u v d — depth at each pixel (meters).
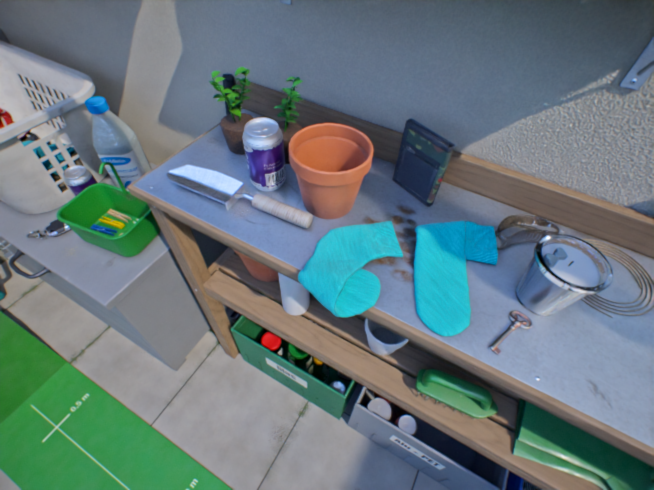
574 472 0.632
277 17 0.640
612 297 0.508
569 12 0.437
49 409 1.116
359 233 0.554
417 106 0.621
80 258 0.874
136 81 0.990
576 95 0.492
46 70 0.981
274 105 0.744
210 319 1.024
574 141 0.533
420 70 0.576
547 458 0.645
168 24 0.785
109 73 1.030
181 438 1.084
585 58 0.460
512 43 0.488
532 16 0.458
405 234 0.570
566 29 0.449
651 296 0.510
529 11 0.456
